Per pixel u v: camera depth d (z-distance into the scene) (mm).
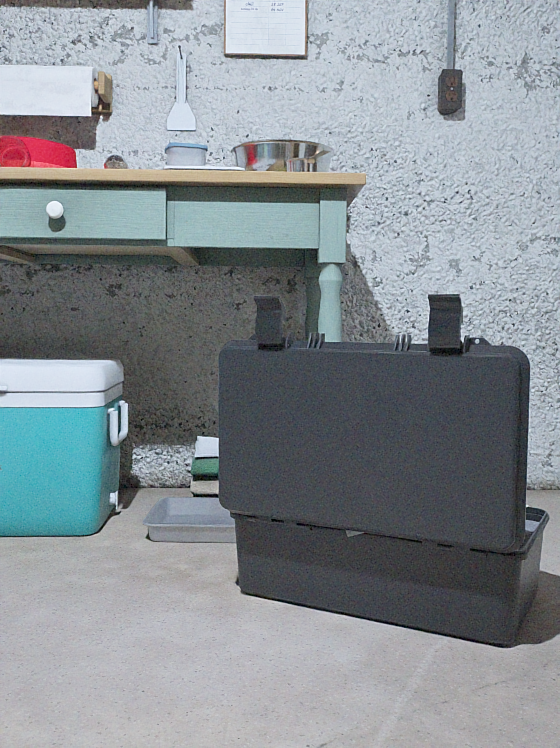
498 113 2042
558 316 2085
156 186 1498
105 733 835
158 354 2059
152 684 950
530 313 2085
